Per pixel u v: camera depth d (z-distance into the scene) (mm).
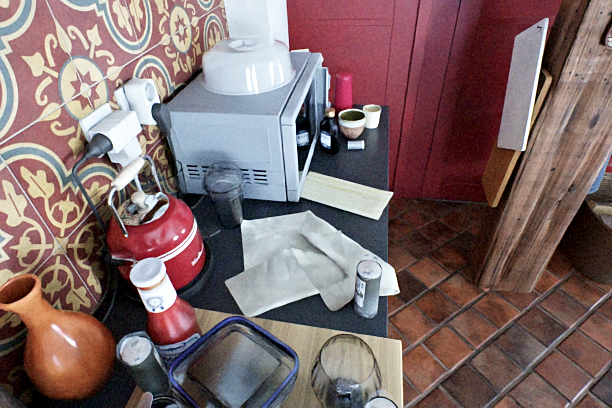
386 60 1848
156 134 894
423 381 1449
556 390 1397
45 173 595
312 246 832
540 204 1442
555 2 1552
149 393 478
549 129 1235
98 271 734
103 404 590
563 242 1918
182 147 905
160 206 681
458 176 2169
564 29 1122
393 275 746
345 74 1180
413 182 2258
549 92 1184
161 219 669
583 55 1084
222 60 1115
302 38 1868
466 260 1910
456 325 1627
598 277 1729
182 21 969
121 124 680
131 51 778
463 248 1975
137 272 487
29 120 559
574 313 1637
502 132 1417
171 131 882
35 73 563
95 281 728
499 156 1472
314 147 1133
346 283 737
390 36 1775
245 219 920
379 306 700
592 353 1493
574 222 1808
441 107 1929
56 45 595
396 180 2256
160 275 483
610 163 1958
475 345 1550
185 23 984
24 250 569
